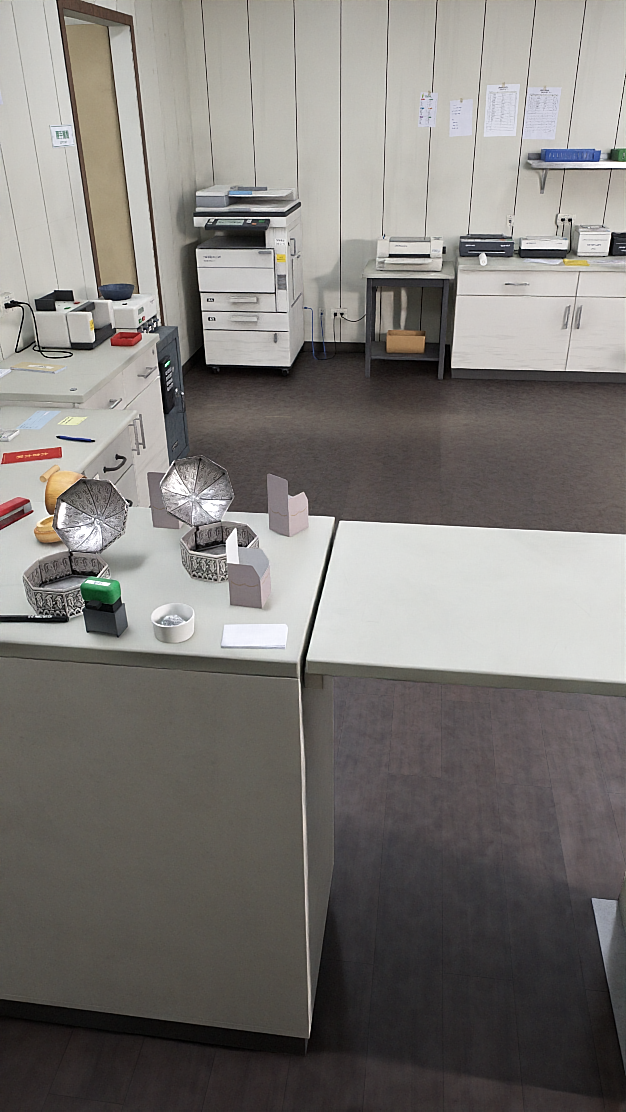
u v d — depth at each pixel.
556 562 1.323
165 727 1.182
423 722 2.430
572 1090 1.517
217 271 5.217
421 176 5.474
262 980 1.457
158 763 1.220
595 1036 1.604
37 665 1.156
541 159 5.238
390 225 5.652
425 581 1.275
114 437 2.558
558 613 1.190
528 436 4.527
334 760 2.293
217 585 1.268
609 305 5.108
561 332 5.228
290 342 5.445
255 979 1.458
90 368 3.062
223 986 1.482
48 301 3.254
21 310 3.334
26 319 3.379
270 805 1.232
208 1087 1.529
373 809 2.131
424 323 5.952
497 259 5.262
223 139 5.526
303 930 1.371
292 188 5.451
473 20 5.007
